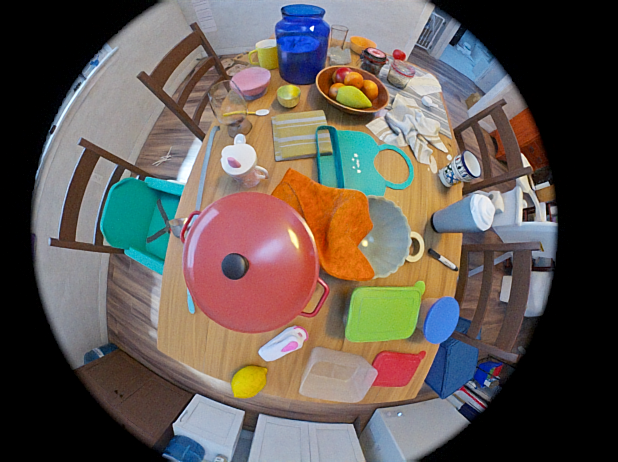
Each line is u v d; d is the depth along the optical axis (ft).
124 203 1.503
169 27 2.558
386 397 1.075
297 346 1.015
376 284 1.242
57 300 1.690
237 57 4.723
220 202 0.929
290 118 1.394
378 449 1.872
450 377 2.211
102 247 1.447
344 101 1.203
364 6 2.258
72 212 1.018
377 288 0.988
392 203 1.007
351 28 3.163
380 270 1.015
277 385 1.128
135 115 3.454
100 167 2.904
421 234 1.288
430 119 1.366
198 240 0.866
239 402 3.168
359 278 0.923
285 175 1.329
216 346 1.181
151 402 2.069
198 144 4.132
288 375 1.144
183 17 2.683
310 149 1.337
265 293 0.815
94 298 3.058
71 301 2.169
